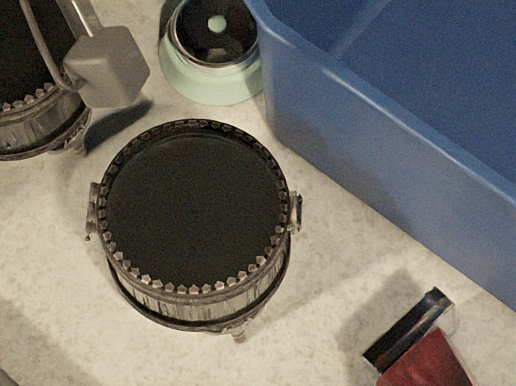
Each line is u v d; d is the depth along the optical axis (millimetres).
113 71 541
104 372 738
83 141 790
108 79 542
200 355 741
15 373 739
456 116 791
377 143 682
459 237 708
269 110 761
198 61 775
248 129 792
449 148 622
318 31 776
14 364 741
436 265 759
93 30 552
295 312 750
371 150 695
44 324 749
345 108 674
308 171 781
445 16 816
